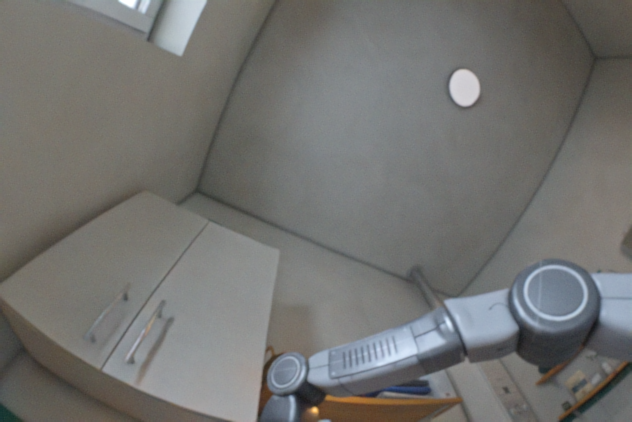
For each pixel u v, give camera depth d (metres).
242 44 1.118
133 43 0.429
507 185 1.698
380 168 1.630
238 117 1.458
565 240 1.293
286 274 1.336
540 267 0.142
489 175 1.658
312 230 1.823
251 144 1.538
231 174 1.620
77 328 0.291
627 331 0.060
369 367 0.184
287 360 0.234
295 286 1.276
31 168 0.292
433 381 0.710
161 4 0.573
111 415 0.351
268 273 0.769
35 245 0.351
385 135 1.531
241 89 1.382
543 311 0.114
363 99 1.430
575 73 1.204
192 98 0.937
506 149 1.561
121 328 0.354
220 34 0.834
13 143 0.227
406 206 1.759
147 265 0.529
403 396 0.608
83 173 0.474
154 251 0.583
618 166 0.910
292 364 0.225
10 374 0.230
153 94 0.644
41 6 0.153
